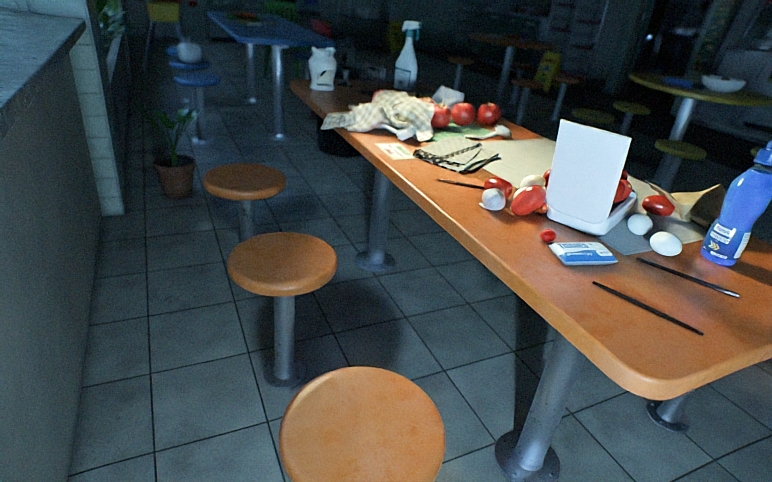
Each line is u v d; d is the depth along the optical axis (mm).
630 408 1532
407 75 1934
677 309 724
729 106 5640
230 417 1348
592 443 1395
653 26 9105
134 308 1715
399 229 2480
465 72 7441
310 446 790
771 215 3258
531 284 744
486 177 1156
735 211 828
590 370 1676
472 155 1252
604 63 6812
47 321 1129
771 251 949
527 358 1697
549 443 1245
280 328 1390
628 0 6441
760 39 5506
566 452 1358
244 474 1199
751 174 806
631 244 905
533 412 1215
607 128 5044
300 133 3769
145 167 2848
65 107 1688
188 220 2330
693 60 5820
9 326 894
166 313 1710
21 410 905
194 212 2409
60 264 1330
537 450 1246
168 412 1338
